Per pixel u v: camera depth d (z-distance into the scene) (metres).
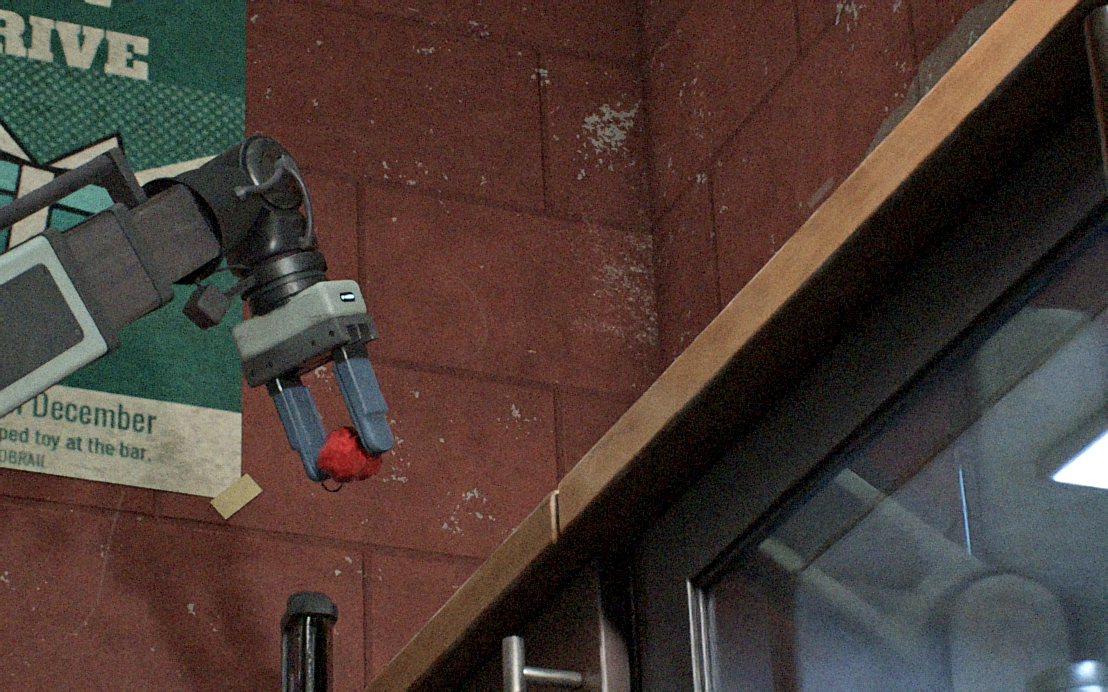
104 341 2.226
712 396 1.637
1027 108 1.408
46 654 2.878
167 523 2.985
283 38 3.290
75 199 3.103
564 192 3.342
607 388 3.251
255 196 2.426
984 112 1.409
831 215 1.524
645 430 1.690
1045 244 1.400
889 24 2.924
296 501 3.050
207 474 3.023
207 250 2.370
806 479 1.589
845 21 3.010
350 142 3.264
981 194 1.471
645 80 3.441
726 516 1.659
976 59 1.414
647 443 1.687
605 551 1.799
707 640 1.674
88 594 2.921
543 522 1.804
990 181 1.461
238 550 3.001
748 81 3.193
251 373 2.460
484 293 3.244
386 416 3.132
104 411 3.011
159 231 2.335
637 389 3.265
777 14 3.153
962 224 1.472
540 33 3.426
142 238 2.303
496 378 3.203
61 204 3.095
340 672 2.986
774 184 3.100
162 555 2.968
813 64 3.060
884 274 1.533
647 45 3.451
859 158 2.939
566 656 1.812
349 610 3.019
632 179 3.385
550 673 1.778
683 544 1.703
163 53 3.221
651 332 3.304
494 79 3.373
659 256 3.334
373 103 3.297
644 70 3.448
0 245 3.048
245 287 2.430
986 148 1.436
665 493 1.736
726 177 3.207
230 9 3.278
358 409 2.425
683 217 3.291
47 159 3.111
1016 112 1.410
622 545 1.801
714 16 3.296
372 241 3.219
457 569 3.085
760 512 1.623
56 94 3.149
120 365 3.040
